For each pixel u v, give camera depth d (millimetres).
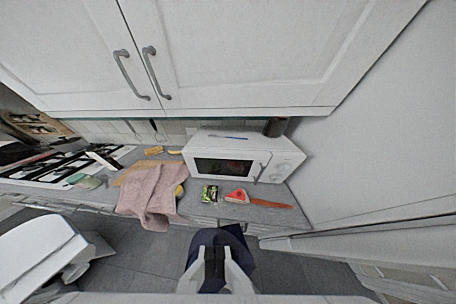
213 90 291
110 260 806
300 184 416
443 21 151
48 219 757
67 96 362
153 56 251
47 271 552
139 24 215
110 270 760
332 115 304
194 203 434
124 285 698
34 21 232
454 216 142
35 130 931
